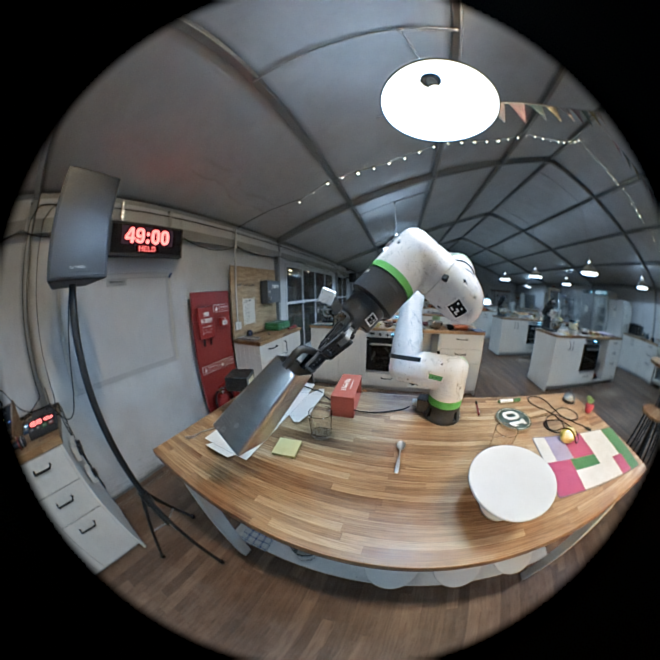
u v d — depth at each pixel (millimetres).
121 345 924
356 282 370
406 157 1601
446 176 1956
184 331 1518
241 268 2071
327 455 539
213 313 1726
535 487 191
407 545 235
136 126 338
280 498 373
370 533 279
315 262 4110
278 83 555
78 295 562
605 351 1400
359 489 408
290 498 376
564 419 430
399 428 654
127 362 965
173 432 1302
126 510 491
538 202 2357
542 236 3329
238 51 245
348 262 6053
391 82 300
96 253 315
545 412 513
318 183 1785
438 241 6686
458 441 535
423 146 1425
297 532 282
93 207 247
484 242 6148
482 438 518
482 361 3608
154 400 1175
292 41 274
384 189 2215
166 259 1267
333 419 730
